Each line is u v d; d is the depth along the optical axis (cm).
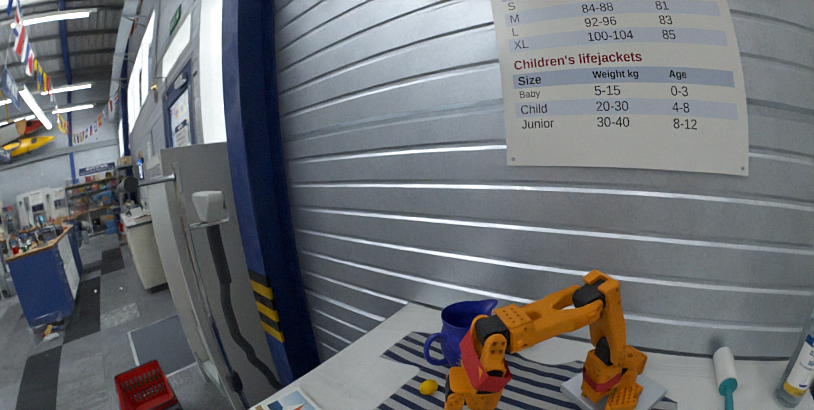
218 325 114.1
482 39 56.0
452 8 57.7
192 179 103.5
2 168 438.1
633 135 42.2
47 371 126.2
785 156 21.7
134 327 221.4
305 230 111.0
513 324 29.0
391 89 73.2
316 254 109.8
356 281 98.3
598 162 47.6
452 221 71.6
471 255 70.5
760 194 27.2
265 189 112.3
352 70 79.6
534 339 28.9
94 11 258.0
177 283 150.3
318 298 115.6
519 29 50.0
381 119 78.9
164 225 143.5
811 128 15.0
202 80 155.6
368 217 88.2
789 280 22.5
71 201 671.8
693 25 28.4
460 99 62.8
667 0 30.0
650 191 43.0
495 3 51.1
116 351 179.5
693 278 39.0
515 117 55.7
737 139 28.6
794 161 20.0
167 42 204.6
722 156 31.5
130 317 239.5
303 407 45.1
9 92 163.7
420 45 65.6
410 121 72.8
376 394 50.2
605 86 43.3
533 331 28.6
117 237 666.2
